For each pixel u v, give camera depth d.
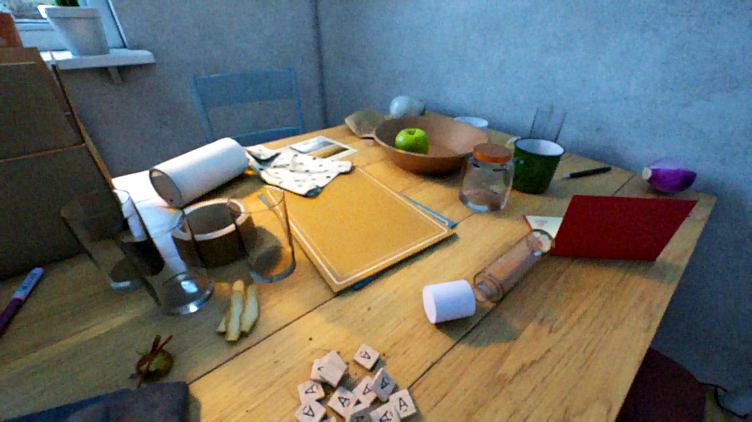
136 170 1.195
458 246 0.444
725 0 0.502
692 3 0.530
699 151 0.588
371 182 0.585
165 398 0.251
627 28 0.605
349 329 0.326
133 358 0.295
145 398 0.250
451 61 0.935
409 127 0.759
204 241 0.375
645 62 0.603
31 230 0.372
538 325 0.334
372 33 1.152
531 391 0.275
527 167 0.550
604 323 0.337
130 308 0.344
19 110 0.324
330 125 1.636
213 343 0.310
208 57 1.186
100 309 0.342
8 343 0.306
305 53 1.423
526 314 0.346
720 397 0.533
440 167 0.597
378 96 1.253
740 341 0.641
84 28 0.879
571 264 0.416
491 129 0.912
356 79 1.325
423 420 0.254
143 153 1.185
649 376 0.542
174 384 0.261
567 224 0.396
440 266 0.408
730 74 0.526
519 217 0.509
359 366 0.292
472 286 0.380
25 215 0.363
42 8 0.831
